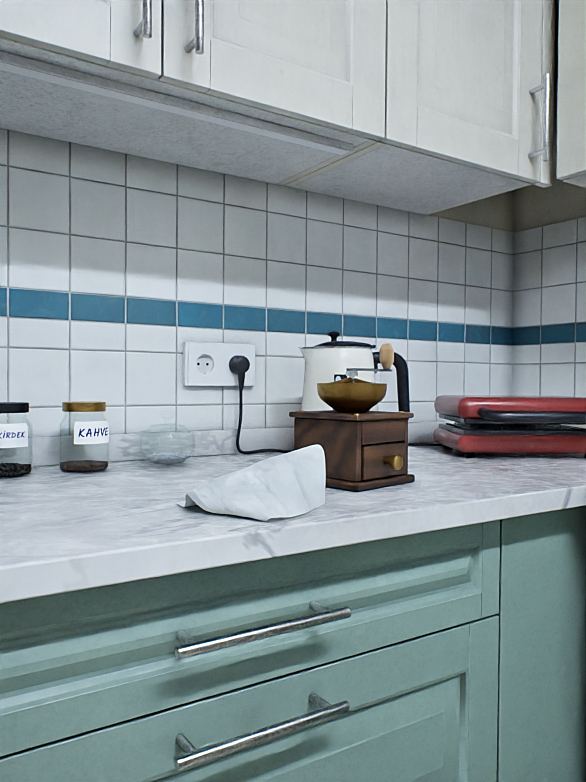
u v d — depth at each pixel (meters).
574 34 1.275
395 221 1.544
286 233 1.376
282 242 1.371
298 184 1.360
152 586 0.624
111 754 0.605
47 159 1.108
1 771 0.553
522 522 0.928
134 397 1.201
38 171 1.100
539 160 1.328
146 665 0.629
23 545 0.576
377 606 0.792
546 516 0.959
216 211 1.285
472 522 0.811
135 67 0.860
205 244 1.273
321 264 1.428
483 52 1.231
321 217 1.425
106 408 1.172
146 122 1.039
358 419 0.865
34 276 1.100
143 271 1.205
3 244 1.073
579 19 1.266
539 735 0.960
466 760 0.875
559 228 1.664
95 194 1.154
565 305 1.651
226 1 0.937
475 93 1.221
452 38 1.185
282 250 1.371
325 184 1.358
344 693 0.756
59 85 0.911
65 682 0.588
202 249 1.270
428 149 1.156
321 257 1.427
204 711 0.657
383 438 0.914
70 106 0.981
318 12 1.021
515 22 1.287
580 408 1.260
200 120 1.030
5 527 0.646
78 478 0.970
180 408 1.251
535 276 1.724
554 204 1.687
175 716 0.640
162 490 0.870
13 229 1.081
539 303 1.714
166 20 0.882
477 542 0.877
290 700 0.715
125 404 1.191
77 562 0.544
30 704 0.565
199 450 1.262
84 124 1.049
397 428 0.938
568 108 1.287
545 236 1.699
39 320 1.106
